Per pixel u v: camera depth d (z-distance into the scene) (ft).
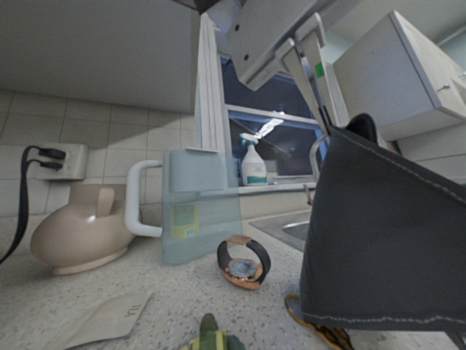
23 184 0.771
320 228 0.333
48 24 0.717
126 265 0.663
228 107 2.126
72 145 1.085
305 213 1.556
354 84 2.803
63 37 0.779
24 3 0.636
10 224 0.911
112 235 0.681
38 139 1.092
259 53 0.433
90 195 0.712
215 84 1.844
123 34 0.784
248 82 0.523
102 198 0.649
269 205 1.658
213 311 0.376
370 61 2.551
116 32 0.772
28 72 0.971
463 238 0.180
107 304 0.406
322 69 0.336
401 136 3.055
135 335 0.326
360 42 2.690
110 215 0.701
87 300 0.450
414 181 0.215
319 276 0.311
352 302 0.252
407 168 0.220
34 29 0.734
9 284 0.571
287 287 0.446
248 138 1.815
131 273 0.591
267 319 0.343
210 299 0.418
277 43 0.397
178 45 0.862
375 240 0.247
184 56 0.934
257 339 0.299
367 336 0.290
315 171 1.607
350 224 0.281
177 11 0.701
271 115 2.423
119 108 1.360
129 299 0.420
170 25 0.757
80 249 0.600
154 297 0.443
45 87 1.108
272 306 0.379
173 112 1.552
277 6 0.377
